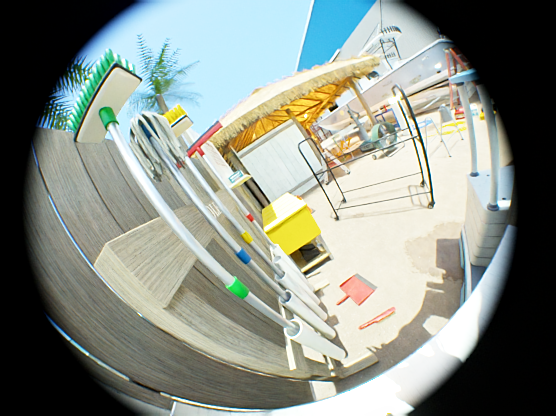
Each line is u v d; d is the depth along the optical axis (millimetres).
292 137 3515
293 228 1171
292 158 3666
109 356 97
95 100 117
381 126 2270
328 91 4538
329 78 2512
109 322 143
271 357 245
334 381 405
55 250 107
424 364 58
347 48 9918
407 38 4428
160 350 192
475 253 275
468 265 312
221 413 90
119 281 130
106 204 283
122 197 354
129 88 156
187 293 210
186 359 223
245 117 2633
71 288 109
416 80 2267
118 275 127
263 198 3879
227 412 96
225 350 185
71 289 108
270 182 3785
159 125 281
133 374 106
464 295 270
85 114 120
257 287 864
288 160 3671
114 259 120
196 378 196
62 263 112
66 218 152
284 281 591
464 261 362
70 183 180
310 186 3910
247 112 2627
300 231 1185
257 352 229
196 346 179
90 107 119
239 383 261
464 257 371
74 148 204
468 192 350
